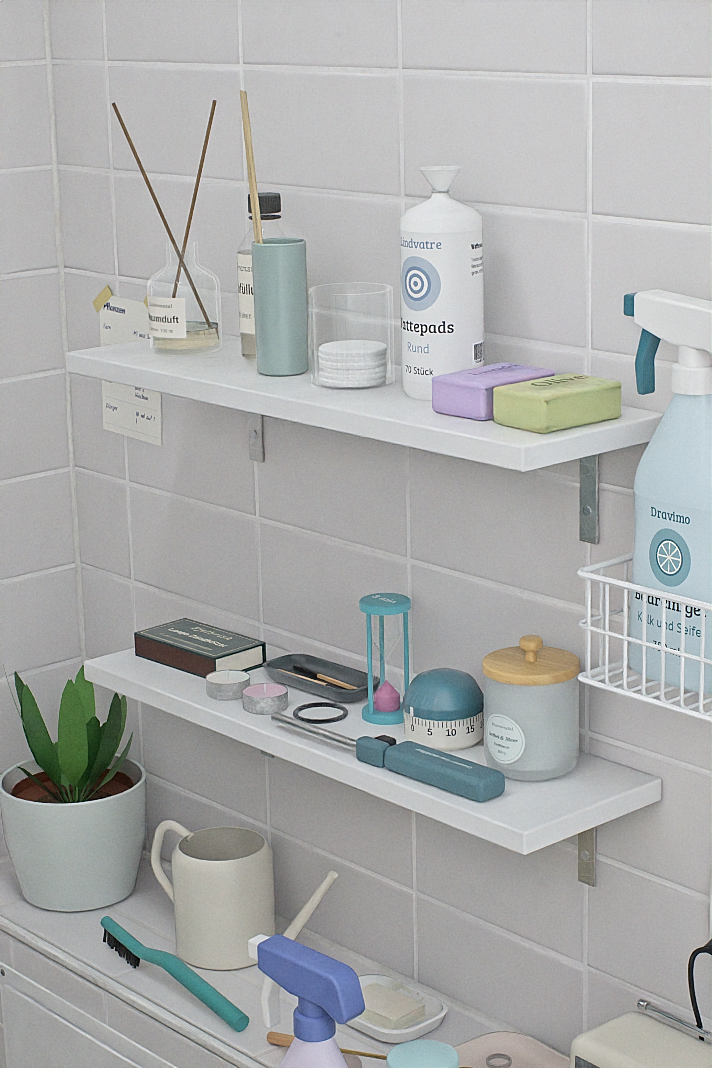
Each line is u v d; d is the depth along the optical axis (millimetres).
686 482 1436
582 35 1534
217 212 1893
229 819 2057
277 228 1835
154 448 2035
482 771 1583
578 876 1697
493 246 1643
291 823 1982
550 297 1607
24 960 2015
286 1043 1773
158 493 2045
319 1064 1572
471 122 1635
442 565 1756
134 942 1927
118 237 2014
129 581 2112
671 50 1476
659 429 1457
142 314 2006
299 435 1865
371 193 1737
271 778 1992
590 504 1611
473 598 1735
